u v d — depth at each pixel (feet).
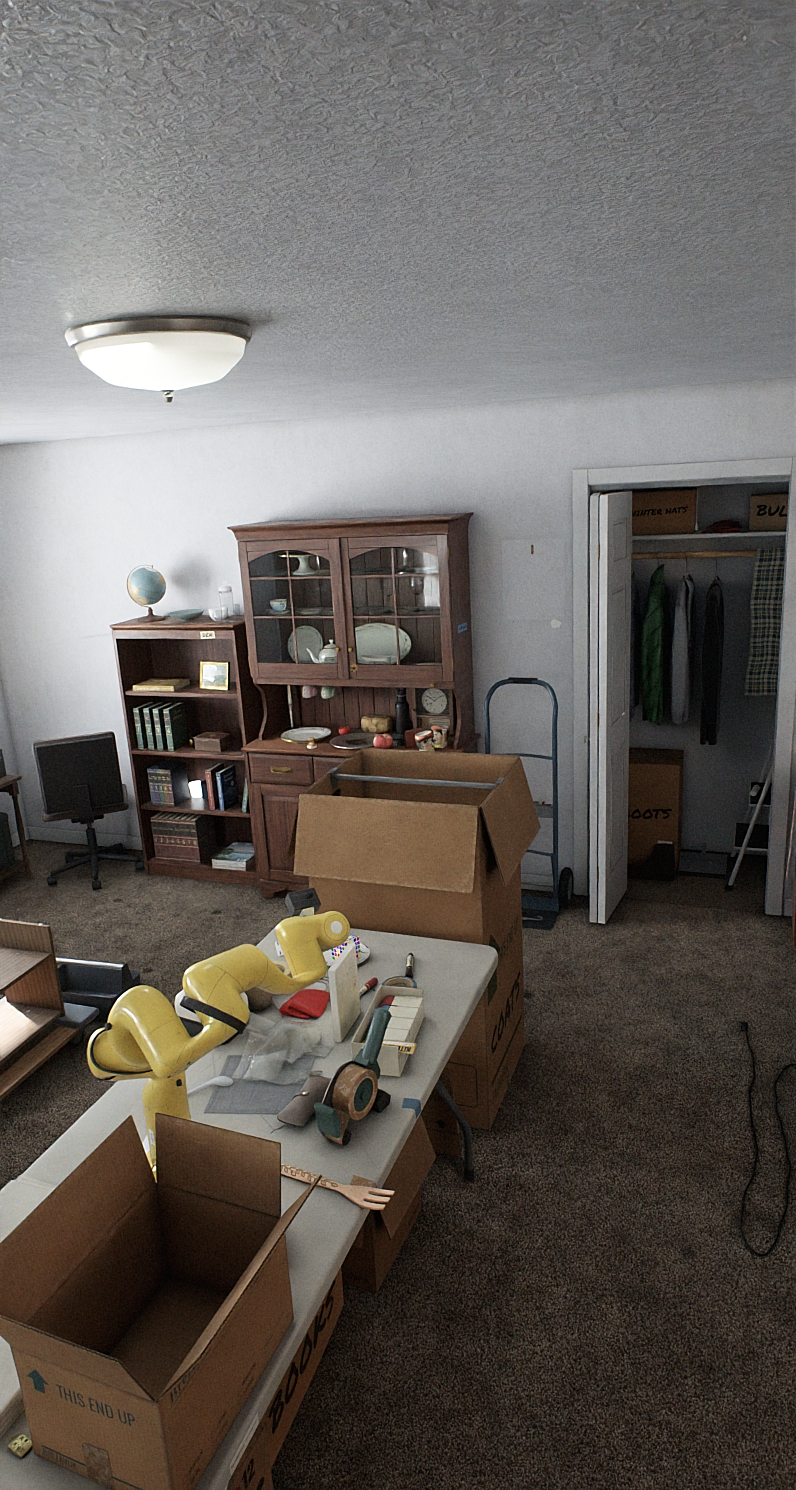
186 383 5.830
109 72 2.166
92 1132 7.241
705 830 17.575
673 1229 9.127
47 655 18.898
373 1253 8.492
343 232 3.734
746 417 13.256
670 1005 12.812
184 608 17.445
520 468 14.564
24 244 3.616
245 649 16.341
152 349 5.414
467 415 14.621
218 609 16.342
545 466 14.422
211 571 17.021
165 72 2.184
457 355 8.090
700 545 16.131
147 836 18.072
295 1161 6.797
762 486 15.586
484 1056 10.345
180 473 16.680
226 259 4.067
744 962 13.780
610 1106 10.901
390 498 15.442
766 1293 8.376
